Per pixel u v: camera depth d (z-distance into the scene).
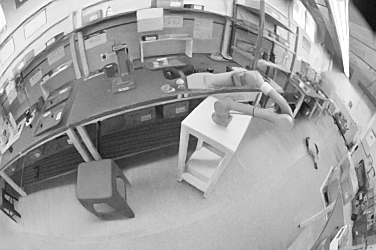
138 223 1.155
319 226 0.890
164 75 0.928
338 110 2.083
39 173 1.197
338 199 0.406
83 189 0.825
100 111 0.779
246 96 1.049
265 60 1.125
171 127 1.554
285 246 0.918
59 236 0.957
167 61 1.080
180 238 1.094
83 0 0.323
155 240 1.080
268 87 0.458
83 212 1.159
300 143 1.678
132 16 0.791
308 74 1.748
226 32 1.085
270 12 0.492
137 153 1.393
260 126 1.795
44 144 1.397
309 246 0.661
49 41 0.438
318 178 1.326
